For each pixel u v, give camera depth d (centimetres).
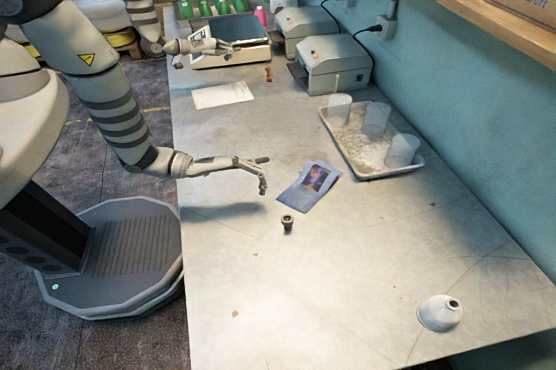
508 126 71.7
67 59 42.1
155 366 129.2
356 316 66.2
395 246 76.7
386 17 103.3
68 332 139.3
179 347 133.6
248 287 71.2
